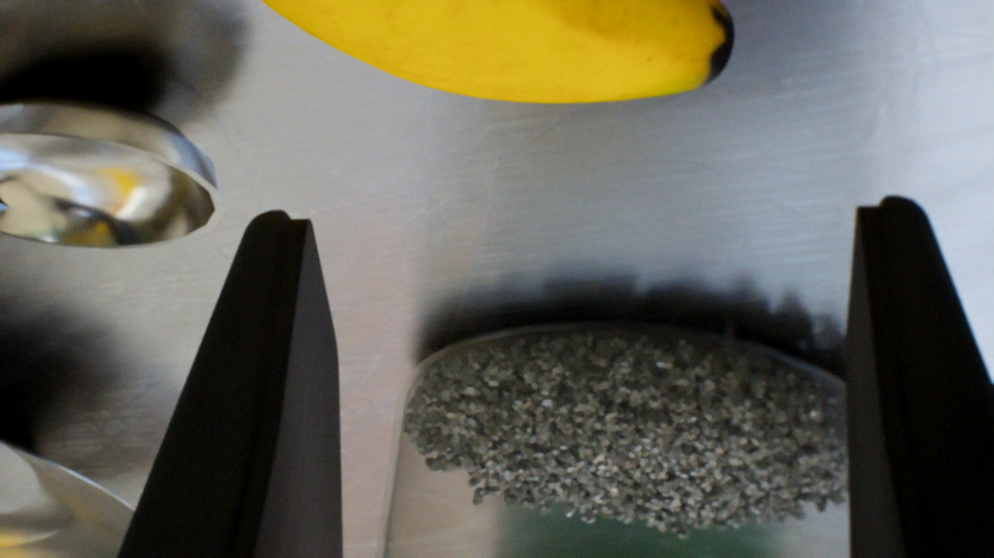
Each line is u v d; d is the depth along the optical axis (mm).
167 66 304
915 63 273
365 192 332
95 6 291
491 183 323
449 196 329
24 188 340
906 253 93
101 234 339
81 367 426
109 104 303
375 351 395
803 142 297
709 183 313
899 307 91
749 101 289
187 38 295
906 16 264
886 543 88
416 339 386
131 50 301
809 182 308
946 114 284
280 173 331
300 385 97
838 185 307
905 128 289
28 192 341
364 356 398
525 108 300
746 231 326
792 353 367
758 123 294
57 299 394
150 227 333
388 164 322
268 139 320
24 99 307
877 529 91
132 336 406
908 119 287
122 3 289
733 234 327
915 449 86
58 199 340
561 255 343
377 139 315
